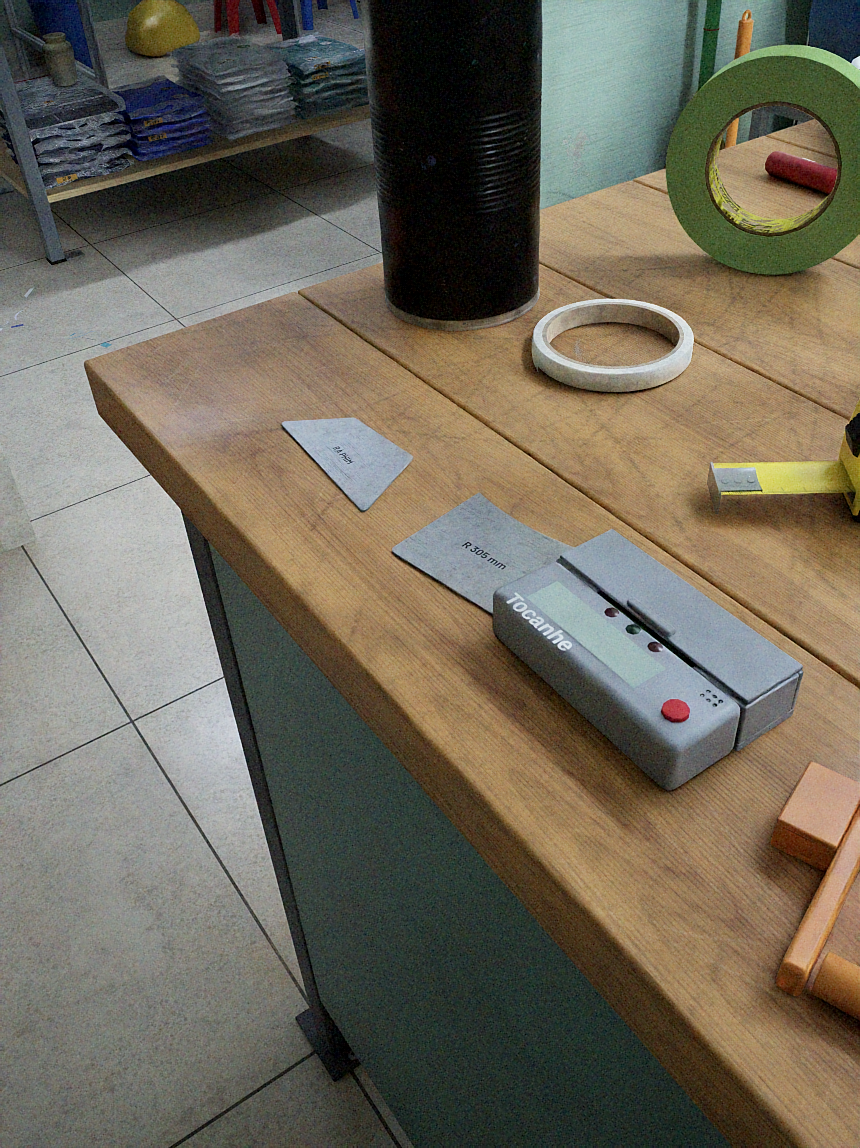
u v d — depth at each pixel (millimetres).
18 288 2783
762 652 386
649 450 536
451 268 620
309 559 483
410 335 644
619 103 2189
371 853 658
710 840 356
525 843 360
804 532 479
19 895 1356
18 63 4462
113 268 2849
